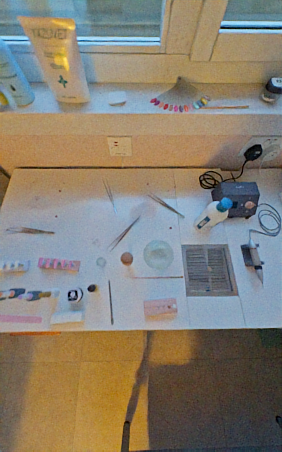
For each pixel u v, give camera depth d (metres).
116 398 0.983
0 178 0.679
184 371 1.033
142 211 0.599
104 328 0.464
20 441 0.912
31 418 0.947
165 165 0.682
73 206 0.604
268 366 1.046
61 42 0.346
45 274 0.516
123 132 0.517
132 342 1.086
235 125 0.498
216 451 0.765
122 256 0.433
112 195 0.623
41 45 0.351
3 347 1.069
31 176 0.651
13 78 0.392
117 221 0.584
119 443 0.913
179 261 0.535
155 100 0.458
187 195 0.626
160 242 0.557
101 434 0.926
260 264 0.495
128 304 0.487
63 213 0.593
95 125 0.493
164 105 0.449
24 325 0.465
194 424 0.945
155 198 0.620
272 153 0.576
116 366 1.039
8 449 0.901
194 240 0.561
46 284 0.505
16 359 1.047
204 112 0.445
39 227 0.573
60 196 0.619
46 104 0.451
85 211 0.597
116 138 0.541
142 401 0.979
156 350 1.071
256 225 0.584
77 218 0.587
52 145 0.577
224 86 0.488
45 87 0.478
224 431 0.935
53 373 1.023
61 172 0.659
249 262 0.509
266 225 0.584
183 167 0.695
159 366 1.041
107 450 0.903
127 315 0.477
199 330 1.115
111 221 0.584
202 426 0.942
